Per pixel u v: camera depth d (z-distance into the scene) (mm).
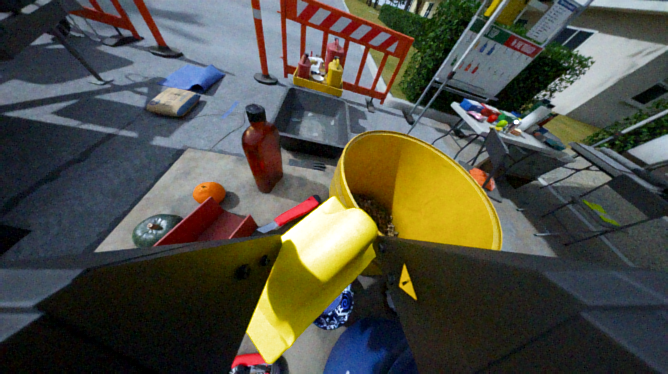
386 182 376
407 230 368
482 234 201
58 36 1259
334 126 1279
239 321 59
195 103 1650
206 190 312
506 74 2278
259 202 377
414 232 343
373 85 2549
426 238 301
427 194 316
